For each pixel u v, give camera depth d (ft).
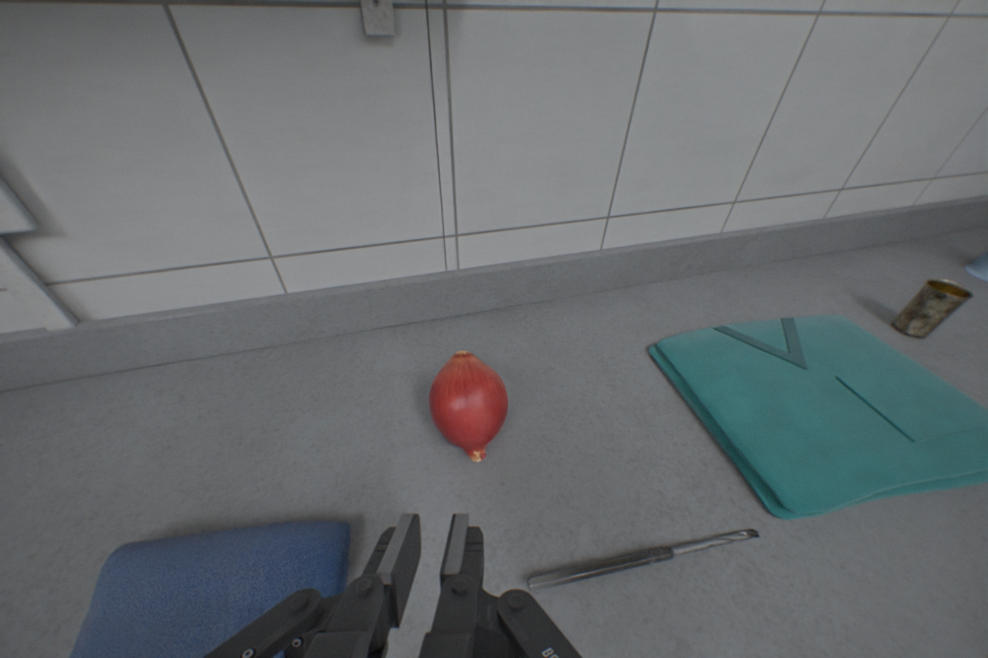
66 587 0.850
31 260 1.115
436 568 0.889
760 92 1.430
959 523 0.984
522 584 0.867
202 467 1.073
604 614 0.826
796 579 0.882
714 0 1.187
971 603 0.851
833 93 1.523
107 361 1.303
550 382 1.334
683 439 1.165
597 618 0.820
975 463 1.039
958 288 1.467
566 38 1.139
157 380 1.316
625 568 0.877
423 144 1.215
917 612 0.837
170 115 0.997
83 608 0.821
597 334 1.534
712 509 1.003
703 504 1.013
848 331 1.466
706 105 1.402
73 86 0.913
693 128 1.447
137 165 1.044
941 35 1.493
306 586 0.790
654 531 0.959
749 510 1.002
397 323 1.549
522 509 0.996
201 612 0.754
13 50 0.851
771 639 0.797
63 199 1.046
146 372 1.343
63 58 0.880
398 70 1.073
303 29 0.964
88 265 1.166
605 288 1.760
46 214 1.056
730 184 1.671
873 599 0.854
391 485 1.040
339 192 1.236
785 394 1.214
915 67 1.554
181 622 0.745
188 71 0.953
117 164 1.030
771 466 1.023
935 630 0.813
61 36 0.858
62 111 0.935
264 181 1.155
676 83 1.319
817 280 1.867
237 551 0.813
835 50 1.408
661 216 1.676
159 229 1.158
